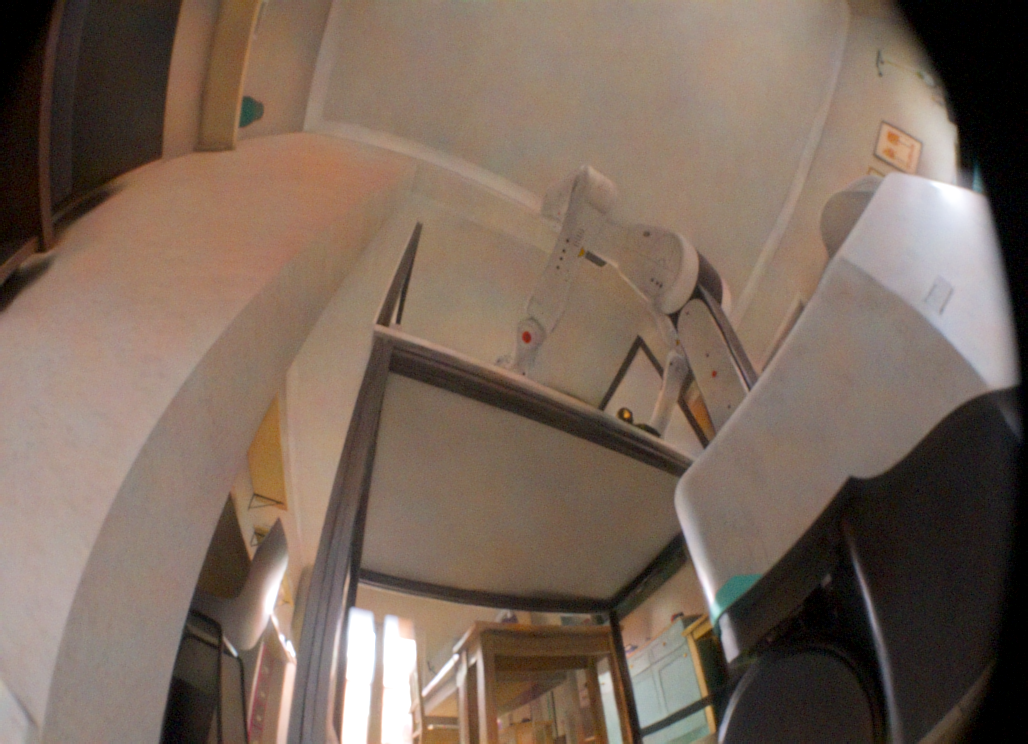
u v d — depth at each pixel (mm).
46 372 96
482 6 1185
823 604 228
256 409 347
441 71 1453
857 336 121
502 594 1299
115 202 301
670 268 548
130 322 180
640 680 2467
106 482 109
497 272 2317
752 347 2262
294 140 1146
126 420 137
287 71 1016
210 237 320
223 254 304
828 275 155
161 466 163
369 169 958
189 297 234
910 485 63
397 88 1494
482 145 1769
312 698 246
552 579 1255
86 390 123
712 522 256
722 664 1980
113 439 124
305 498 3673
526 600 1322
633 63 1338
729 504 242
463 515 973
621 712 1373
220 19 407
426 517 970
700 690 1840
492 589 1266
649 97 1471
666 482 953
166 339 192
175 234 296
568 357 2773
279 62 911
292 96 1187
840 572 212
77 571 73
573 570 1227
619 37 1237
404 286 1411
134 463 129
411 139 1714
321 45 1169
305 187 588
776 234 1858
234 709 1009
